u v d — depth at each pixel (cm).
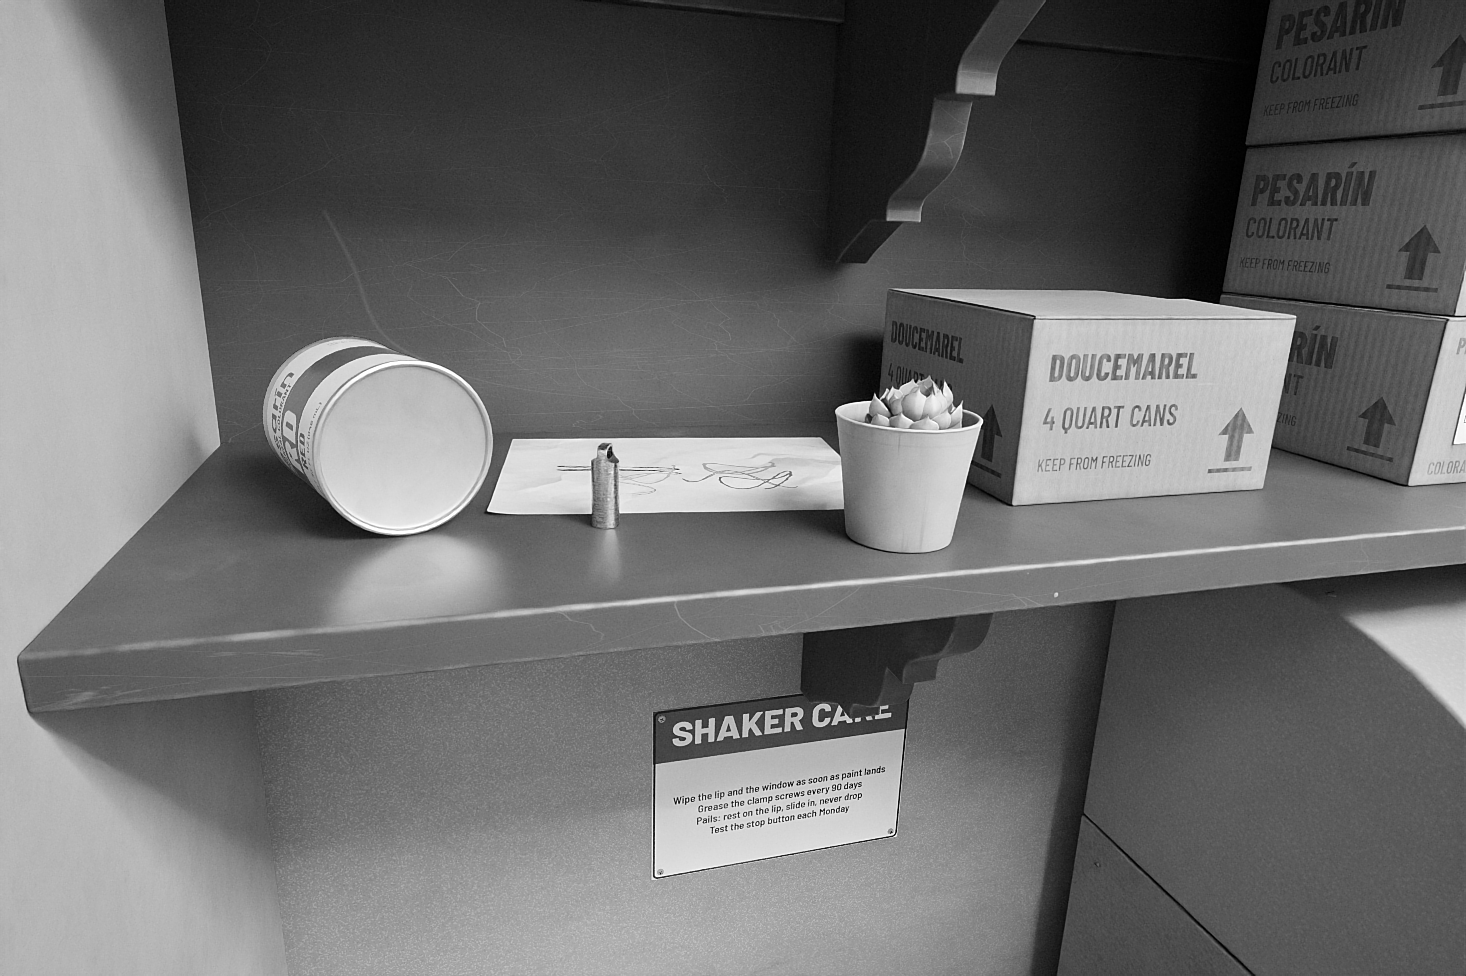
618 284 82.9
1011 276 94.2
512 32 74.9
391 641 45.0
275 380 60.4
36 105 45.5
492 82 75.5
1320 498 71.0
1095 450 67.0
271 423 59.6
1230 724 87.4
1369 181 77.0
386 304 77.8
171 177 67.3
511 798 94.0
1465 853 67.2
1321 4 80.0
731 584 50.7
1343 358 79.8
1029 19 60.1
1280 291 85.8
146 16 63.5
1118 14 87.7
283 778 86.4
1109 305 71.4
